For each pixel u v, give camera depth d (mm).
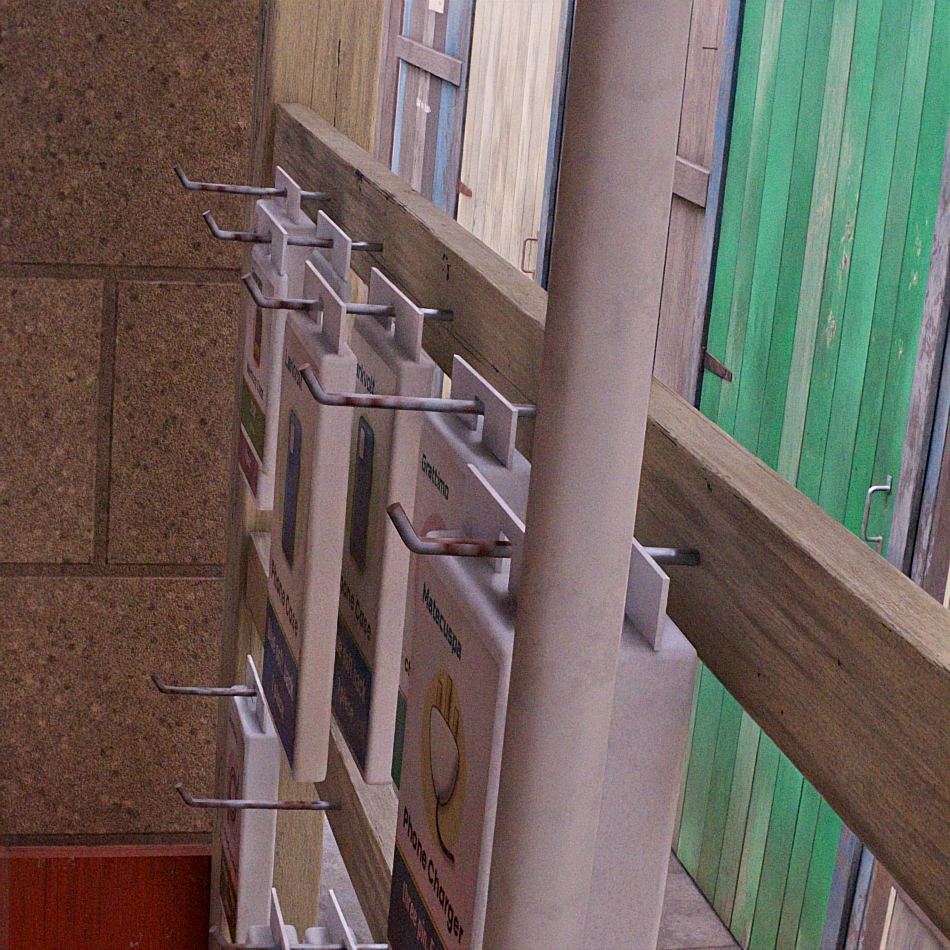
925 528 3161
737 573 487
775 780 3716
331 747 1009
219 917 1401
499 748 470
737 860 3884
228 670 1357
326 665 759
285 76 1221
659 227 295
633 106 286
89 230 1455
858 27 3387
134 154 1445
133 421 1507
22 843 1591
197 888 1449
